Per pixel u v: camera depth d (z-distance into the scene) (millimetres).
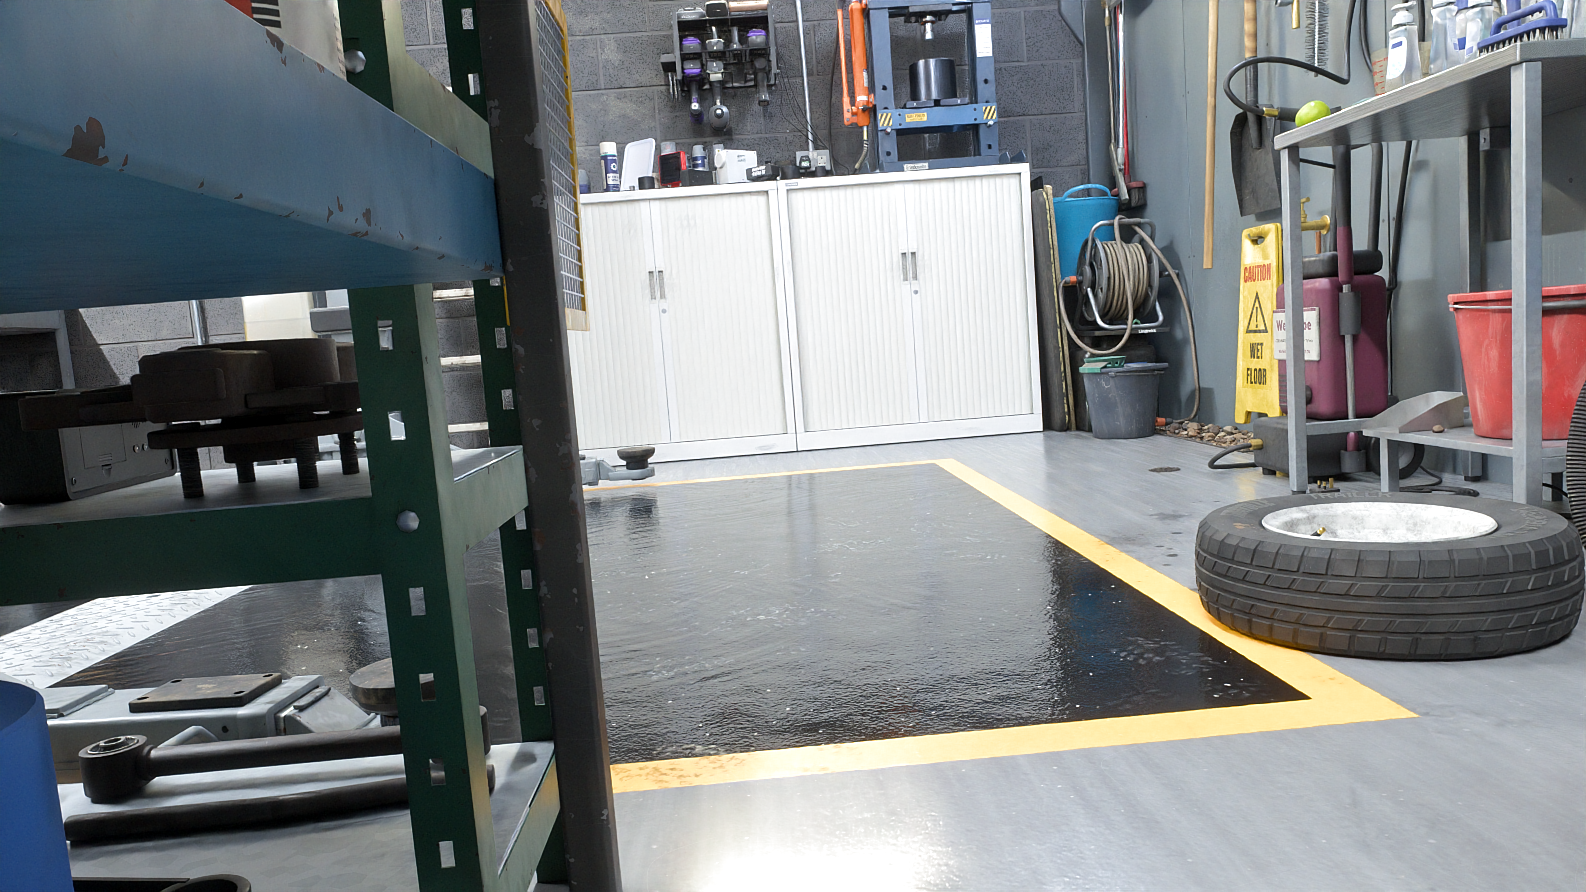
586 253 4146
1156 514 2362
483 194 435
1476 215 2399
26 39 156
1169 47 4015
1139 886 835
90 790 828
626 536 2602
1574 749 1019
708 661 1519
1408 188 2669
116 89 178
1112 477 2949
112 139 175
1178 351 4161
